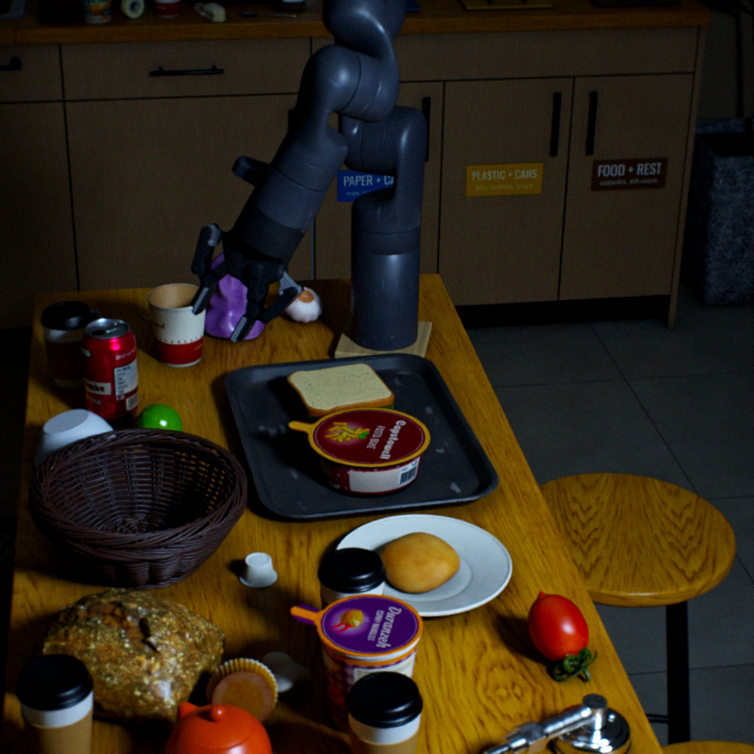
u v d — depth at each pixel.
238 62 3.971
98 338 1.978
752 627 3.264
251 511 1.855
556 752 1.489
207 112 4.017
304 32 3.937
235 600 1.700
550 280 4.376
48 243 4.113
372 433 1.908
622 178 4.267
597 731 1.482
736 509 3.662
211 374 2.158
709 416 4.051
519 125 4.157
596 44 4.088
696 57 4.144
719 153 4.549
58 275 4.156
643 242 4.366
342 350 2.194
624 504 2.434
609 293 4.422
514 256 4.327
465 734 1.514
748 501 3.694
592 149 4.171
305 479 1.913
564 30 4.059
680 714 2.371
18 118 3.953
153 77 3.956
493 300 4.378
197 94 3.992
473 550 1.771
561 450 3.890
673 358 4.337
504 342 4.410
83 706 1.410
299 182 1.779
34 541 1.794
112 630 1.509
